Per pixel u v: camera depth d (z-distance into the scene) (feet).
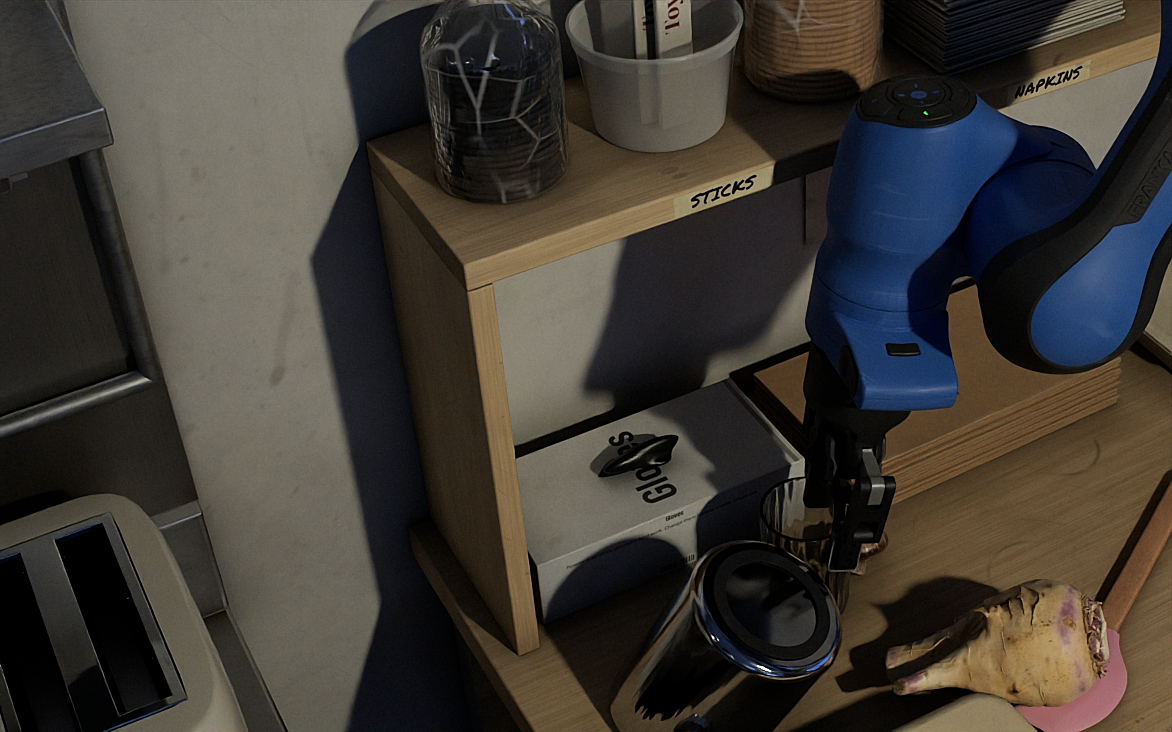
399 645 4.850
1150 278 3.272
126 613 3.860
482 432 3.802
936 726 3.638
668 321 4.651
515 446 4.643
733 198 3.729
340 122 3.871
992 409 4.550
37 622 3.817
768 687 3.678
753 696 3.703
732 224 4.568
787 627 3.745
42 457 3.958
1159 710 3.944
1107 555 4.337
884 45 4.084
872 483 3.764
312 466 4.364
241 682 4.201
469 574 4.401
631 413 4.773
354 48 3.786
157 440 4.081
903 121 3.402
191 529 4.210
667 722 3.849
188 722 3.304
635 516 4.271
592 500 4.325
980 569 4.332
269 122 3.789
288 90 3.768
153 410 4.031
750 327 4.803
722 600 3.718
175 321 3.952
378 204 3.982
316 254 4.030
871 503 3.792
